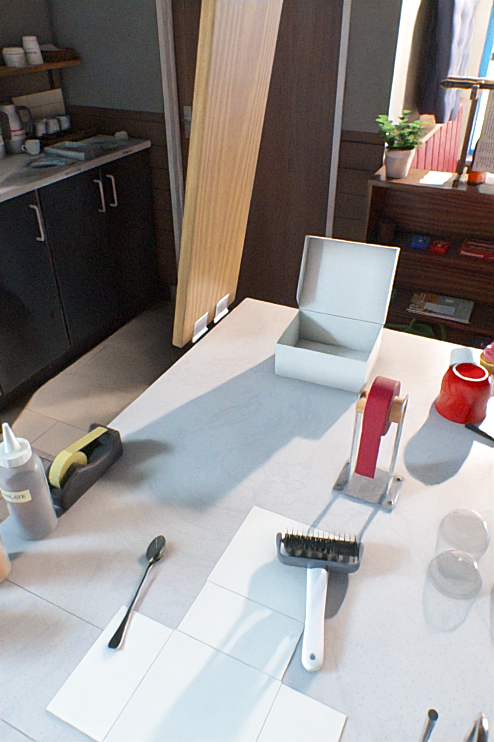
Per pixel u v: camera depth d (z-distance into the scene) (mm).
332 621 733
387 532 852
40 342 2566
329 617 738
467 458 985
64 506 881
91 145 2667
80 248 2649
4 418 2485
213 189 1123
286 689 661
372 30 2215
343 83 2360
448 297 2609
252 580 782
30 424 2449
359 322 1236
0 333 2344
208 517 878
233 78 1019
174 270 3286
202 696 655
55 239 2491
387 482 893
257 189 2857
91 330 2872
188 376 1196
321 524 865
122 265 2969
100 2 2657
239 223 1312
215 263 1278
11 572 797
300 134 2617
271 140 2693
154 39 2631
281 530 854
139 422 1070
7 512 2039
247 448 1009
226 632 720
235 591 768
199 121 989
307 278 1256
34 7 2712
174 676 674
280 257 2998
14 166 2476
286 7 2370
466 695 656
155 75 2720
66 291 2636
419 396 1134
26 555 821
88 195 2608
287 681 670
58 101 2975
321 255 1235
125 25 2660
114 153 2668
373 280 1205
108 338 3047
